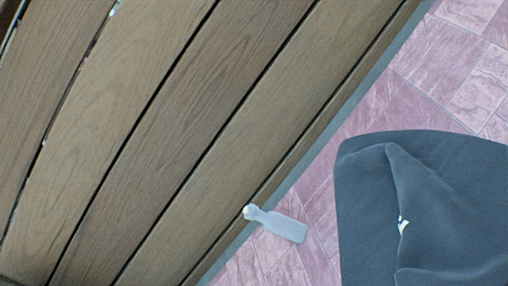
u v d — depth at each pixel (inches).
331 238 23.57
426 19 25.28
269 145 33.50
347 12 29.79
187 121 31.19
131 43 27.76
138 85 29.21
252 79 30.73
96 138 30.30
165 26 27.75
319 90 32.21
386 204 21.20
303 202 27.47
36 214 32.11
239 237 32.05
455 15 23.03
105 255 35.34
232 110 31.52
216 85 30.39
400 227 18.99
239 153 33.29
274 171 34.93
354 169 24.19
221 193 34.65
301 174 29.33
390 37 31.35
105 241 34.64
